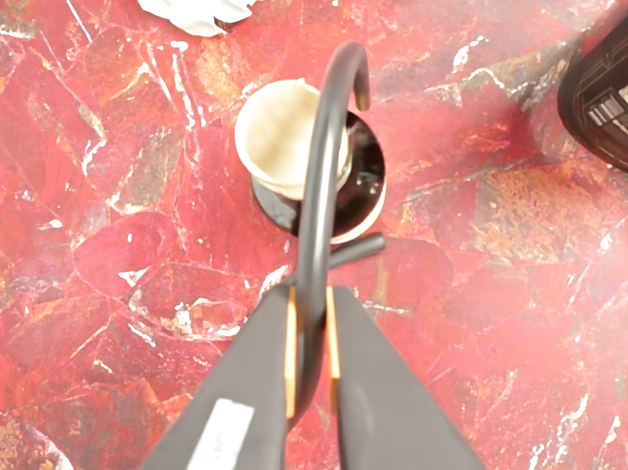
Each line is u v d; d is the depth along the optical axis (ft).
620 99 0.649
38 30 1.004
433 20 0.902
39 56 1.002
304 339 0.365
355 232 0.723
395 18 0.911
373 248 0.865
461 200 0.884
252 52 0.944
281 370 0.297
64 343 0.972
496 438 0.861
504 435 0.860
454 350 0.876
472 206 0.881
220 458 0.240
